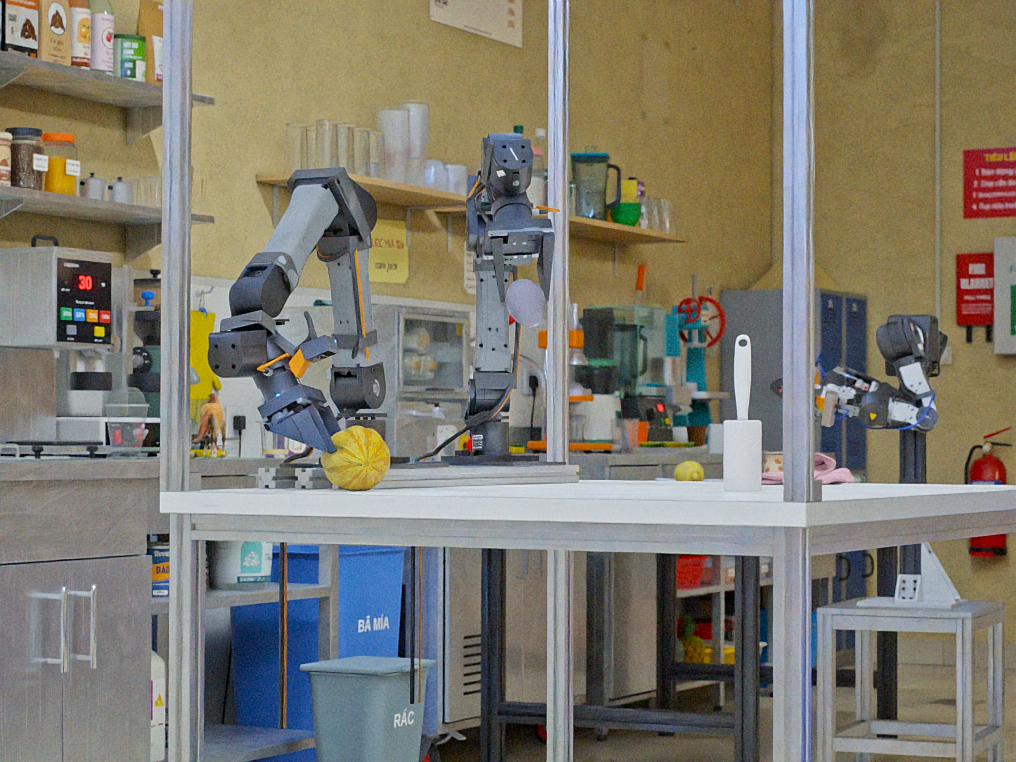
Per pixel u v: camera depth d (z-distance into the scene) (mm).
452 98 7715
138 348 5995
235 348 3337
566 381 4398
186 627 3340
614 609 7329
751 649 5991
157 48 6071
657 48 9130
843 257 10005
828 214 10039
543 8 8289
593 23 8638
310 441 3360
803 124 2920
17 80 5718
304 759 6159
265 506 3271
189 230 3371
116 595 4997
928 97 9851
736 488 3493
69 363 5651
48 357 5523
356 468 3346
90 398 5781
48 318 5304
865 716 6667
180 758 3350
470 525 3134
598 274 8659
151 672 5336
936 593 6386
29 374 5463
